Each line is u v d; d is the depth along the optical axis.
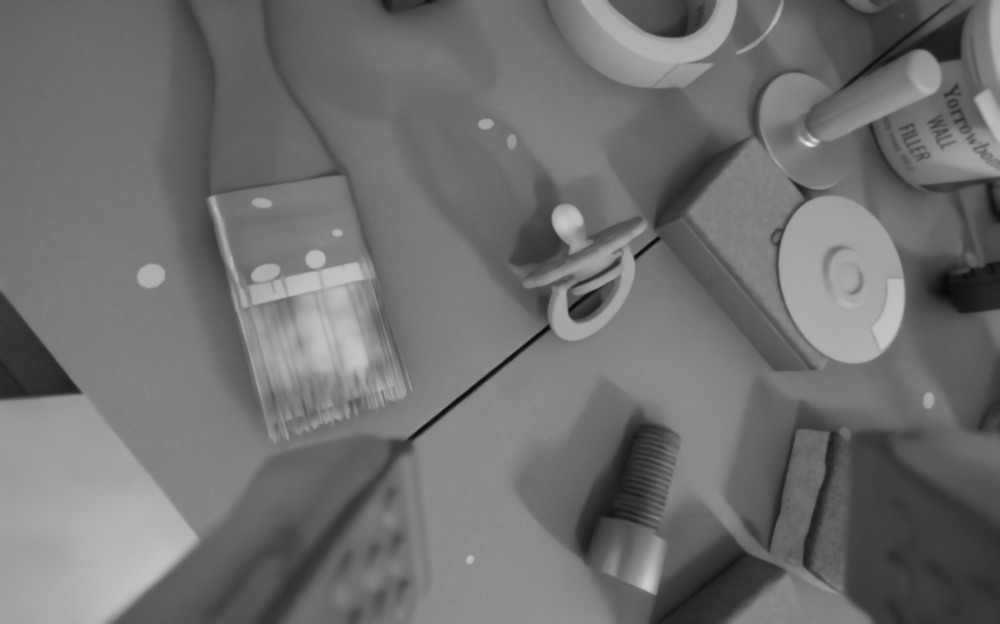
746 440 0.276
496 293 0.242
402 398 0.222
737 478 0.271
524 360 0.242
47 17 0.198
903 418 0.315
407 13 0.246
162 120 0.206
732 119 0.303
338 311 0.203
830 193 0.321
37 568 0.290
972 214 0.363
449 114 0.246
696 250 0.263
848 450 0.263
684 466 0.261
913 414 0.318
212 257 0.205
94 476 0.304
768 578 0.240
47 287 0.187
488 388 0.234
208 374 0.199
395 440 0.051
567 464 0.242
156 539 0.310
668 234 0.269
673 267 0.276
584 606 0.235
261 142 0.202
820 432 0.273
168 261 0.200
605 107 0.275
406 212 0.233
